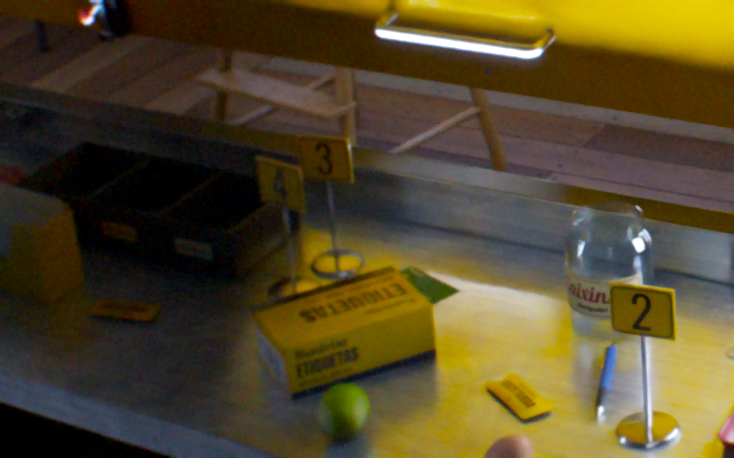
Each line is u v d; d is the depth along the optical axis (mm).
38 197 2020
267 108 4359
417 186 2154
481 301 2010
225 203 2198
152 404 1827
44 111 2369
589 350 1915
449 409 1818
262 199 2001
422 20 2309
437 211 2157
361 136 4618
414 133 4626
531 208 2100
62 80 5007
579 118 4685
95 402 1832
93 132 2344
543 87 2290
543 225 2102
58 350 1923
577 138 4577
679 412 1807
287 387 1832
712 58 2163
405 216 2180
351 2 2341
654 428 1767
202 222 2161
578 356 1905
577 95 2275
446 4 2279
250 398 1838
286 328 1842
